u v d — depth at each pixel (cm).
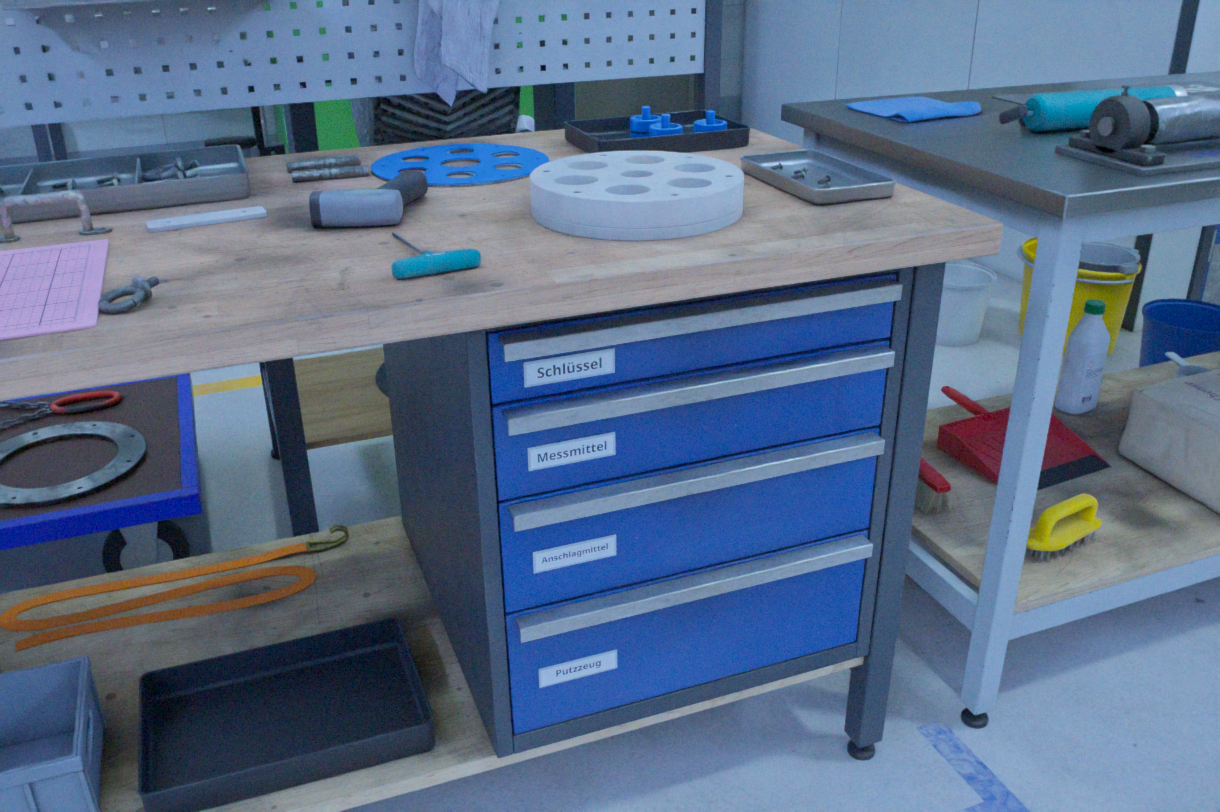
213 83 154.2
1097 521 176.1
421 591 170.3
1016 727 169.7
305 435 210.4
